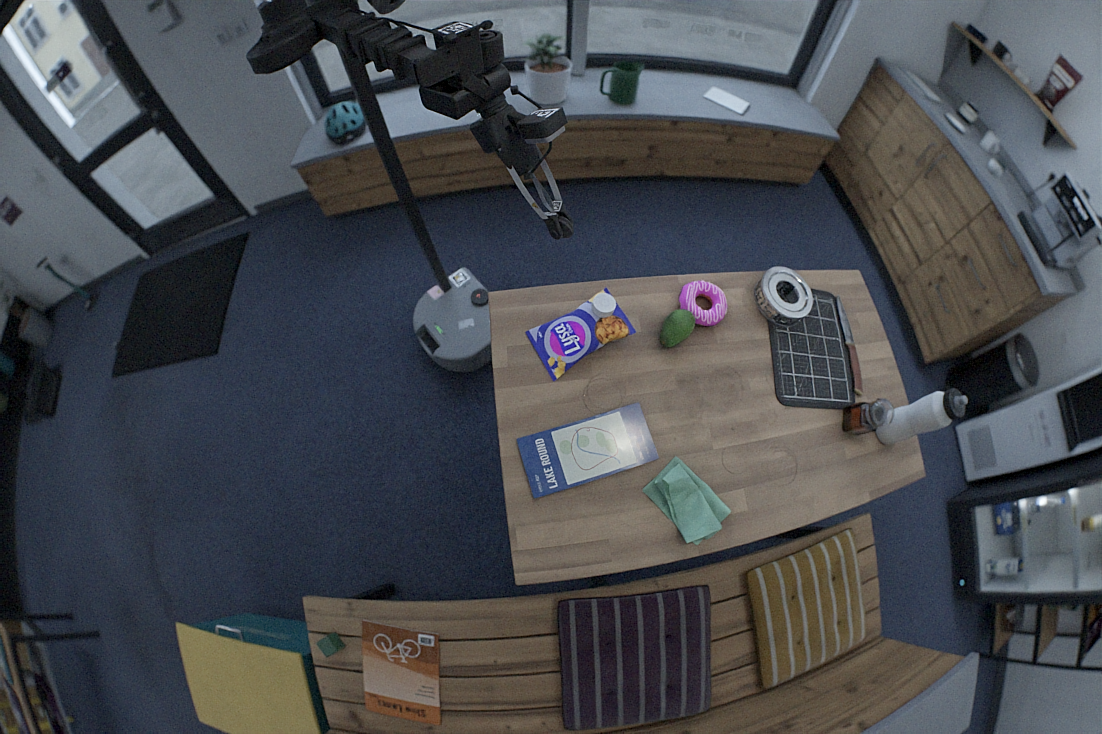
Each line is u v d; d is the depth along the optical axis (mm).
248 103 1178
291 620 1100
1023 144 839
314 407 1446
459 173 1652
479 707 734
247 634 843
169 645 968
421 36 326
